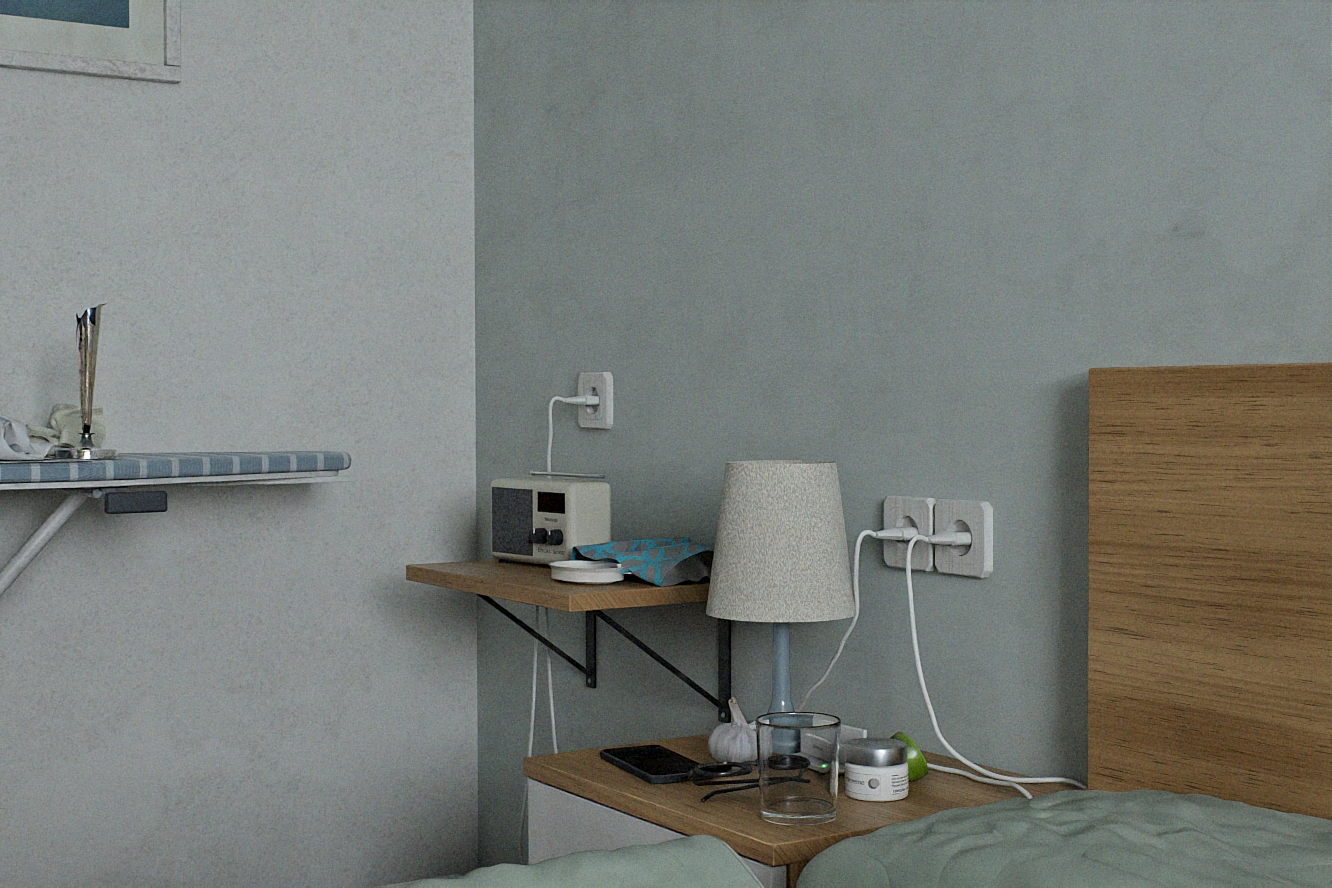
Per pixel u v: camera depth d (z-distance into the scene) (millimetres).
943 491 1942
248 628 2677
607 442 2536
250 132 2664
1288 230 1559
